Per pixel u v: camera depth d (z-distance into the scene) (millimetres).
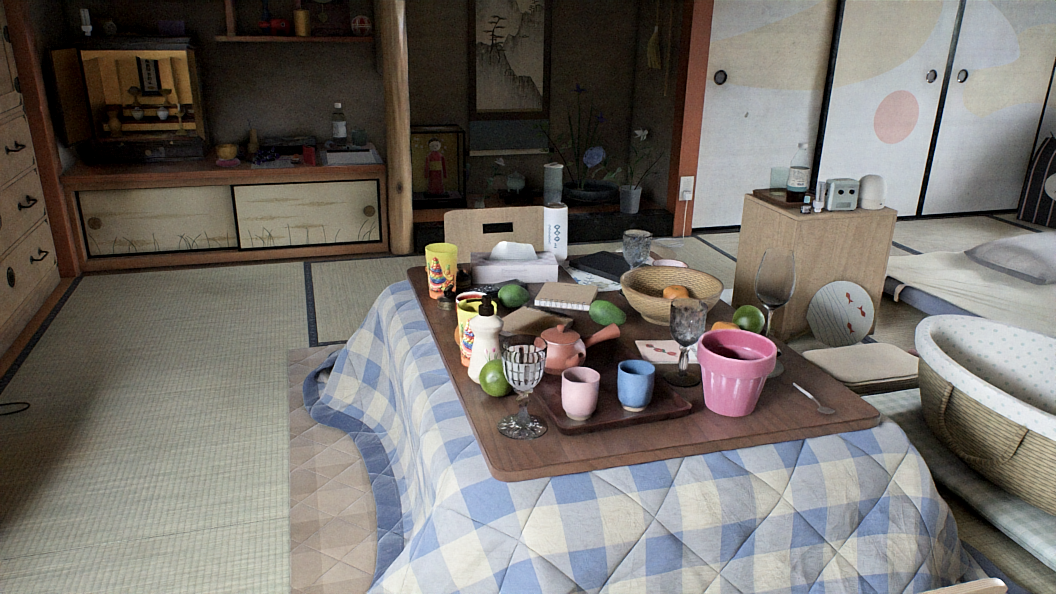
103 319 2873
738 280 2996
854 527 1404
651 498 1294
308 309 3001
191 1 3588
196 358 2583
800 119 4043
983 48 4161
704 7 3636
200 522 1787
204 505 1846
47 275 3064
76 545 1705
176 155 3491
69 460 2011
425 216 3842
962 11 4043
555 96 4224
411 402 1612
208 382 2426
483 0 3923
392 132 3456
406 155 3509
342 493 1887
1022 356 2179
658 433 1372
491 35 3995
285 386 2412
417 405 1572
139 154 3448
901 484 1427
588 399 1370
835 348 2580
